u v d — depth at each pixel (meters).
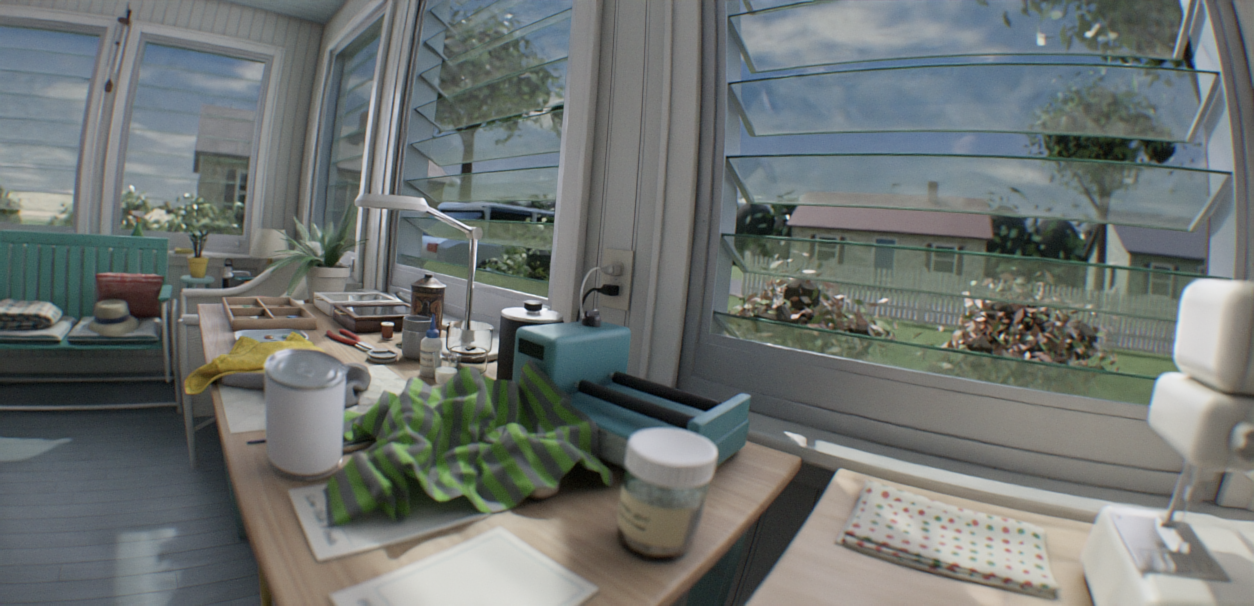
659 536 0.315
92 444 1.233
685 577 0.300
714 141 0.747
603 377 0.635
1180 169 0.226
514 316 0.730
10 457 0.910
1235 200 0.159
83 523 0.828
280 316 1.042
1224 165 0.183
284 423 0.365
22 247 1.454
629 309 0.854
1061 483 0.310
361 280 1.809
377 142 1.773
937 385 0.475
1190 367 0.120
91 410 1.472
